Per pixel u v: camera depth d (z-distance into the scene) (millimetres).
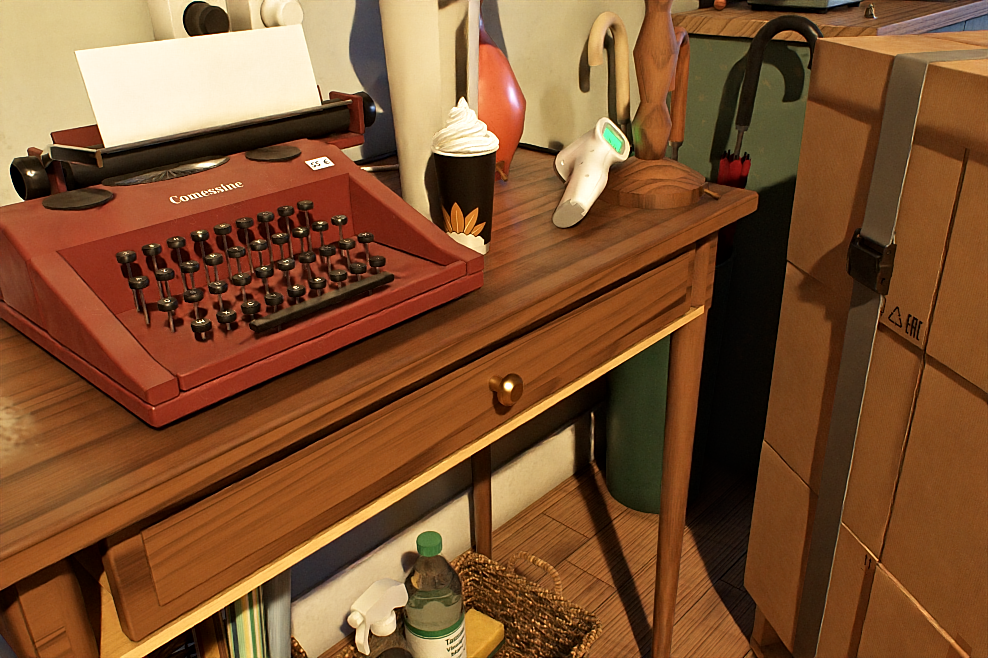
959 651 830
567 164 937
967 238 760
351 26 1059
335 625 1329
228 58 746
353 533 1322
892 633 930
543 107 1370
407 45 763
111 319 547
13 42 791
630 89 1532
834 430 992
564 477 1714
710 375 1513
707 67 1492
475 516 1435
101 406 556
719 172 1424
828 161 950
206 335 593
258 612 765
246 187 692
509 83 966
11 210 614
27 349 633
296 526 607
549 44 1338
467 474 1497
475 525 1446
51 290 558
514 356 742
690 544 1536
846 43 902
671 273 906
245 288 667
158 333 597
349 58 1070
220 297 604
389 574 1392
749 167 1409
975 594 805
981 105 724
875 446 928
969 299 766
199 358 562
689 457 1090
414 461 687
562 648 1257
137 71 691
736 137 1498
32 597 480
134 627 534
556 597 1245
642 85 897
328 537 642
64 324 562
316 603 1284
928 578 869
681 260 914
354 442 627
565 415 1679
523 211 903
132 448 511
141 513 482
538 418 1612
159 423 514
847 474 977
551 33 1334
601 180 847
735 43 1443
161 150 709
